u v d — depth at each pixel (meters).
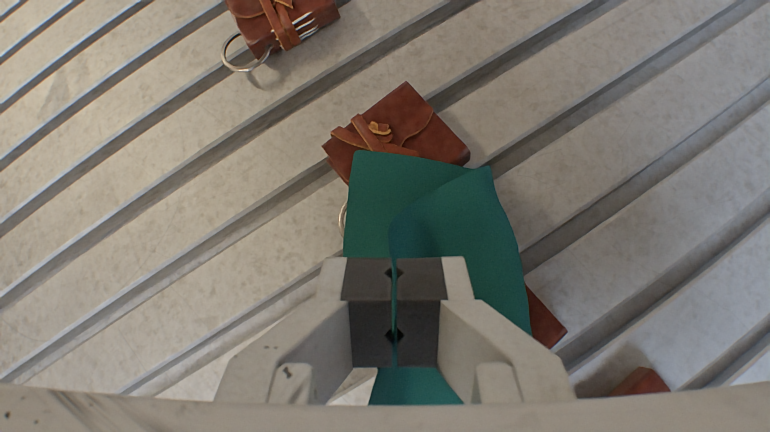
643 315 0.161
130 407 0.052
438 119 0.173
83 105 0.228
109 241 0.196
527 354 0.069
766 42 0.177
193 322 0.180
